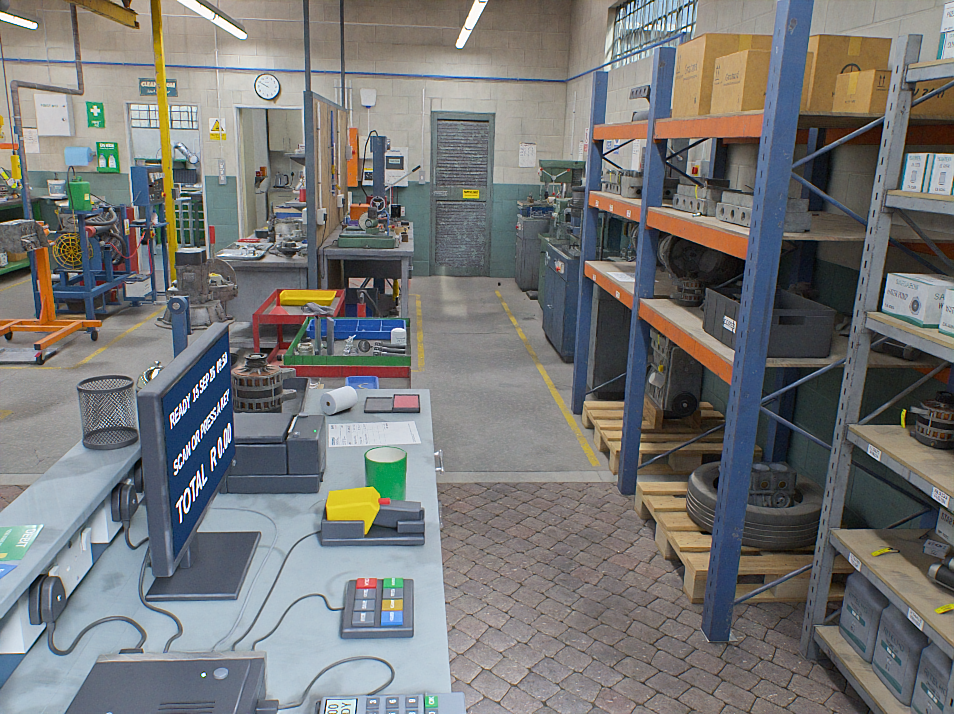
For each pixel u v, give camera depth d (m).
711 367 2.772
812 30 3.735
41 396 5.088
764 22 4.244
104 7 7.481
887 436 2.351
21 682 0.983
